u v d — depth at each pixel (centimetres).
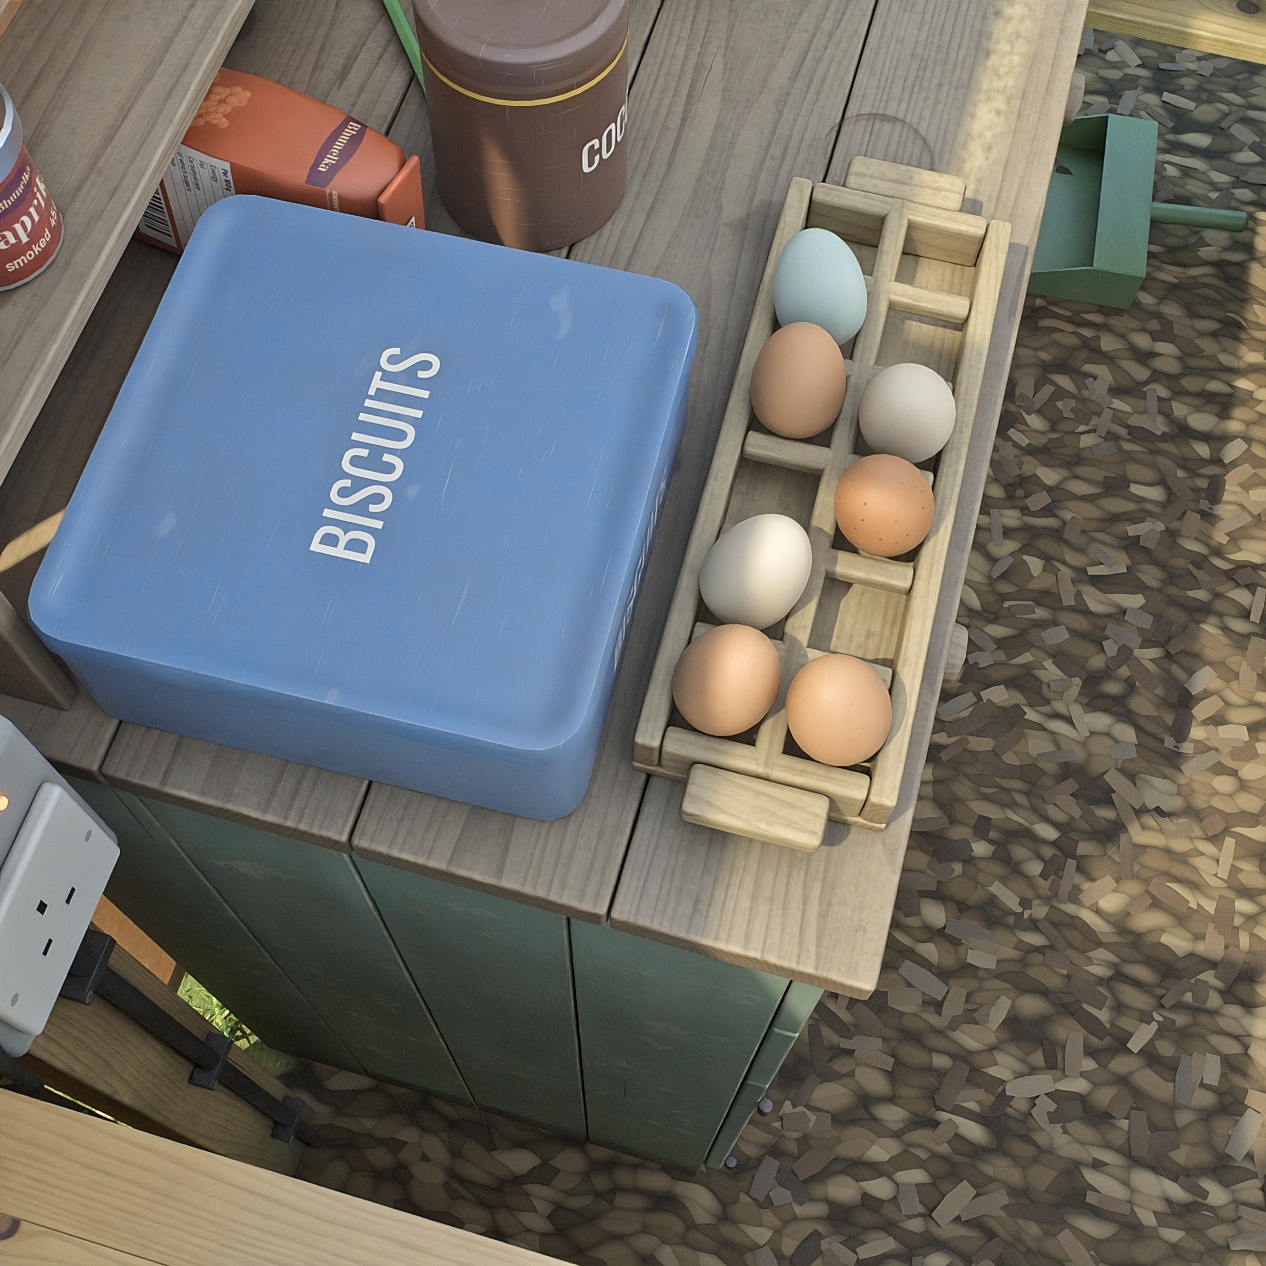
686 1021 85.9
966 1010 153.3
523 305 67.9
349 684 60.3
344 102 84.1
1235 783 163.7
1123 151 191.1
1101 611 172.0
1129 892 158.7
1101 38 207.8
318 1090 149.5
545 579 62.3
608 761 68.4
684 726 68.2
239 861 81.3
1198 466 180.0
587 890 65.9
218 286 68.2
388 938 88.6
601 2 69.7
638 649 70.7
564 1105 129.2
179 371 66.3
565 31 68.9
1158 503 177.9
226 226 69.6
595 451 64.9
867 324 74.0
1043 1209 145.4
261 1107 123.4
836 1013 153.2
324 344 67.0
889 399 67.7
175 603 61.7
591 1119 132.2
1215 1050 152.1
